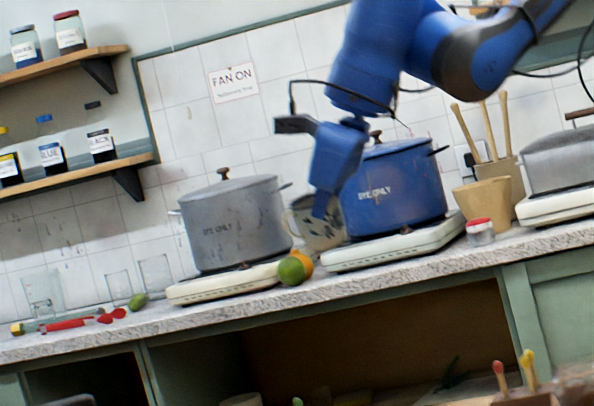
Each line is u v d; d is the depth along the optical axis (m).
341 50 1.770
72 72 3.994
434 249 3.326
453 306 3.836
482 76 1.750
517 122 3.802
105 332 3.344
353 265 3.349
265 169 3.916
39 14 3.998
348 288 3.241
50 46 3.999
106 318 3.447
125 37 3.961
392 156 3.426
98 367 3.826
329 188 1.707
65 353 3.409
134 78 3.966
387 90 1.769
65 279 4.038
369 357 3.883
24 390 3.431
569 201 3.278
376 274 3.230
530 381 1.777
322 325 3.896
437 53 1.756
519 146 3.806
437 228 3.349
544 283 3.197
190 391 3.543
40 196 4.030
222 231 3.490
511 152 3.668
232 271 3.482
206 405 3.614
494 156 3.733
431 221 3.478
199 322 3.304
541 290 3.199
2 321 4.084
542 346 3.200
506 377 3.671
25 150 4.037
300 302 3.261
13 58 4.021
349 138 1.712
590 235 3.149
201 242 3.514
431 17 1.807
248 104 3.910
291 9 3.880
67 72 3.997
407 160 3.443
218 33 3.904
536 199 3.333
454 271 3.201
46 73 3.952
